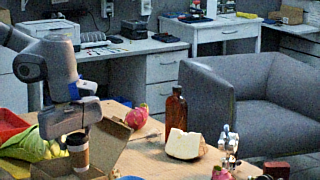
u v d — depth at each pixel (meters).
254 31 5.512
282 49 6.246
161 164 2.599
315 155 5.341
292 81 4.695
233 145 2.426
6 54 4.494
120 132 2.372
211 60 4.864
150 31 5.518
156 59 5.031
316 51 5.933
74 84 2.176
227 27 5.367
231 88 4.249
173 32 5.427
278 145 4.451
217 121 4.397
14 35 2.287
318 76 4.570
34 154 2.499
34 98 4.718
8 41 2.291
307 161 5.227
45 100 5.208
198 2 5.314
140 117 2.885
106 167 2.343
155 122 3.033
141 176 2.494
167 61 5.083
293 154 4.527
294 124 4.506
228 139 2.433
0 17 4.478
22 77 2.187
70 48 2.172
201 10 5.305
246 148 4.375
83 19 5.229
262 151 4.422
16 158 2.587
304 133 4.505
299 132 4.495
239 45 6.038
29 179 2.449
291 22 5.923
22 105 4.626
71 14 5.111
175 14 5.524
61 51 2.153
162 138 2.853
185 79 4.763
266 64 4.970
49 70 2.173
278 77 4.811
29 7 4.990
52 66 2.164
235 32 5.371
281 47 6.253
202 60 4.852
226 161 2.481
